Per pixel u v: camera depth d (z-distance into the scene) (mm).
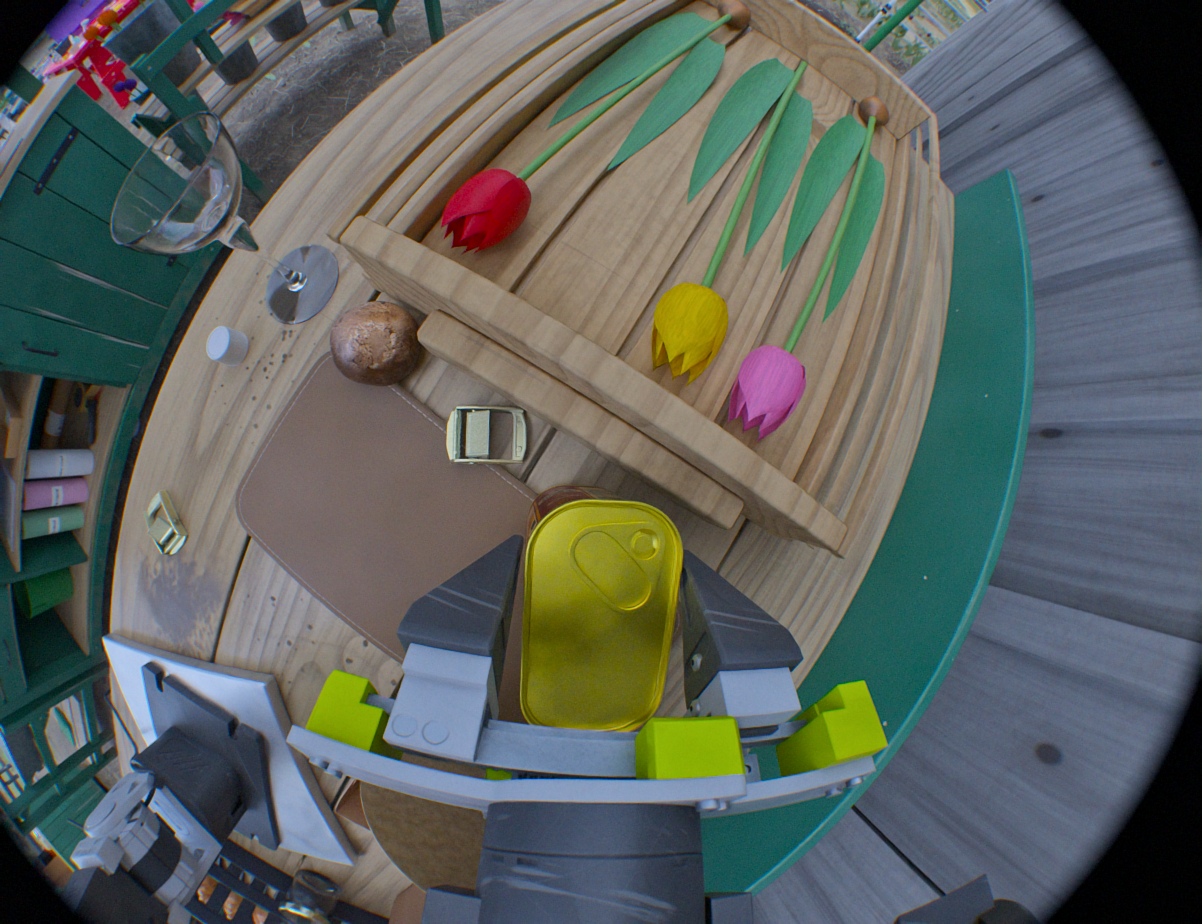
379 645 206
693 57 206
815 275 228
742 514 229
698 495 179
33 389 370
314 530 201
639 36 205
